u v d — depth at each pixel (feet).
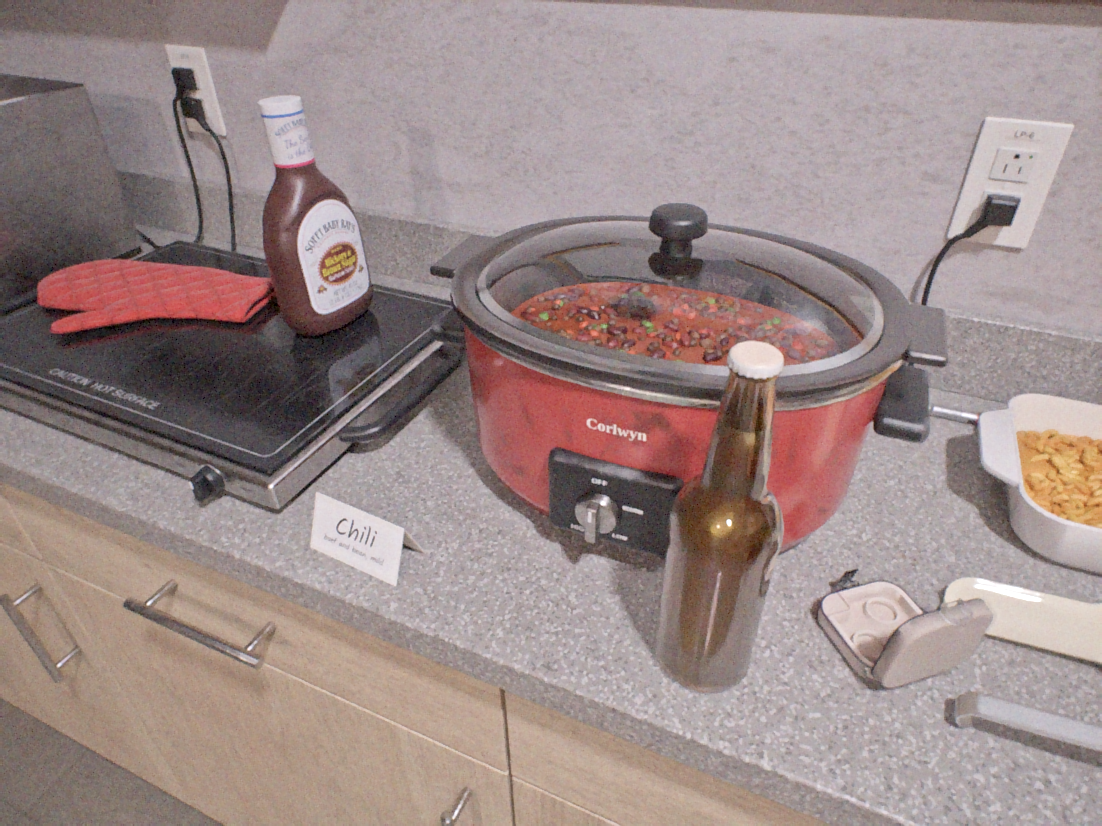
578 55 2.544
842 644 1.673
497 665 1.695
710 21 2.315
